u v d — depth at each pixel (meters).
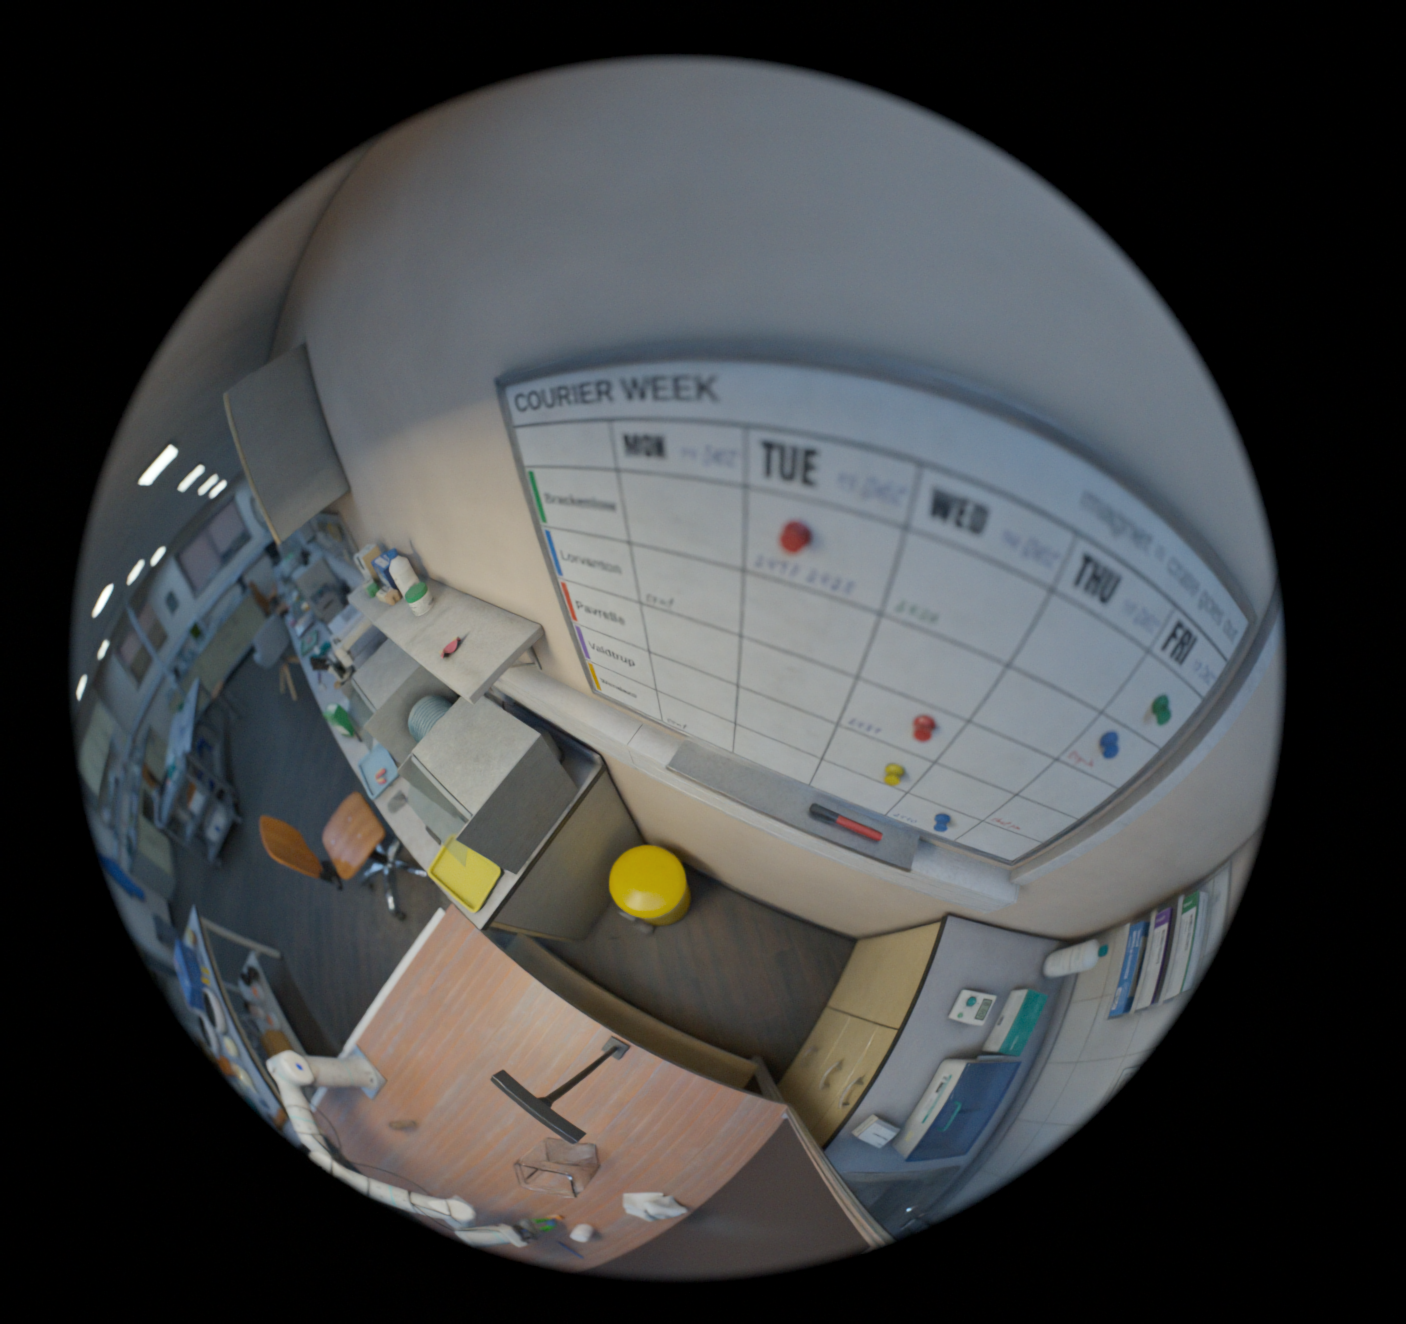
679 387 0.271
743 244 0.157
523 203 0.149
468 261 0.220
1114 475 0.109
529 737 0.827
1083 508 0.146
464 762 0.789
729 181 0.108
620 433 0.333
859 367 0.188
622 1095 0.575
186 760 1.156
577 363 0.286
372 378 0.442
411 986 0.747
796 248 0.144
